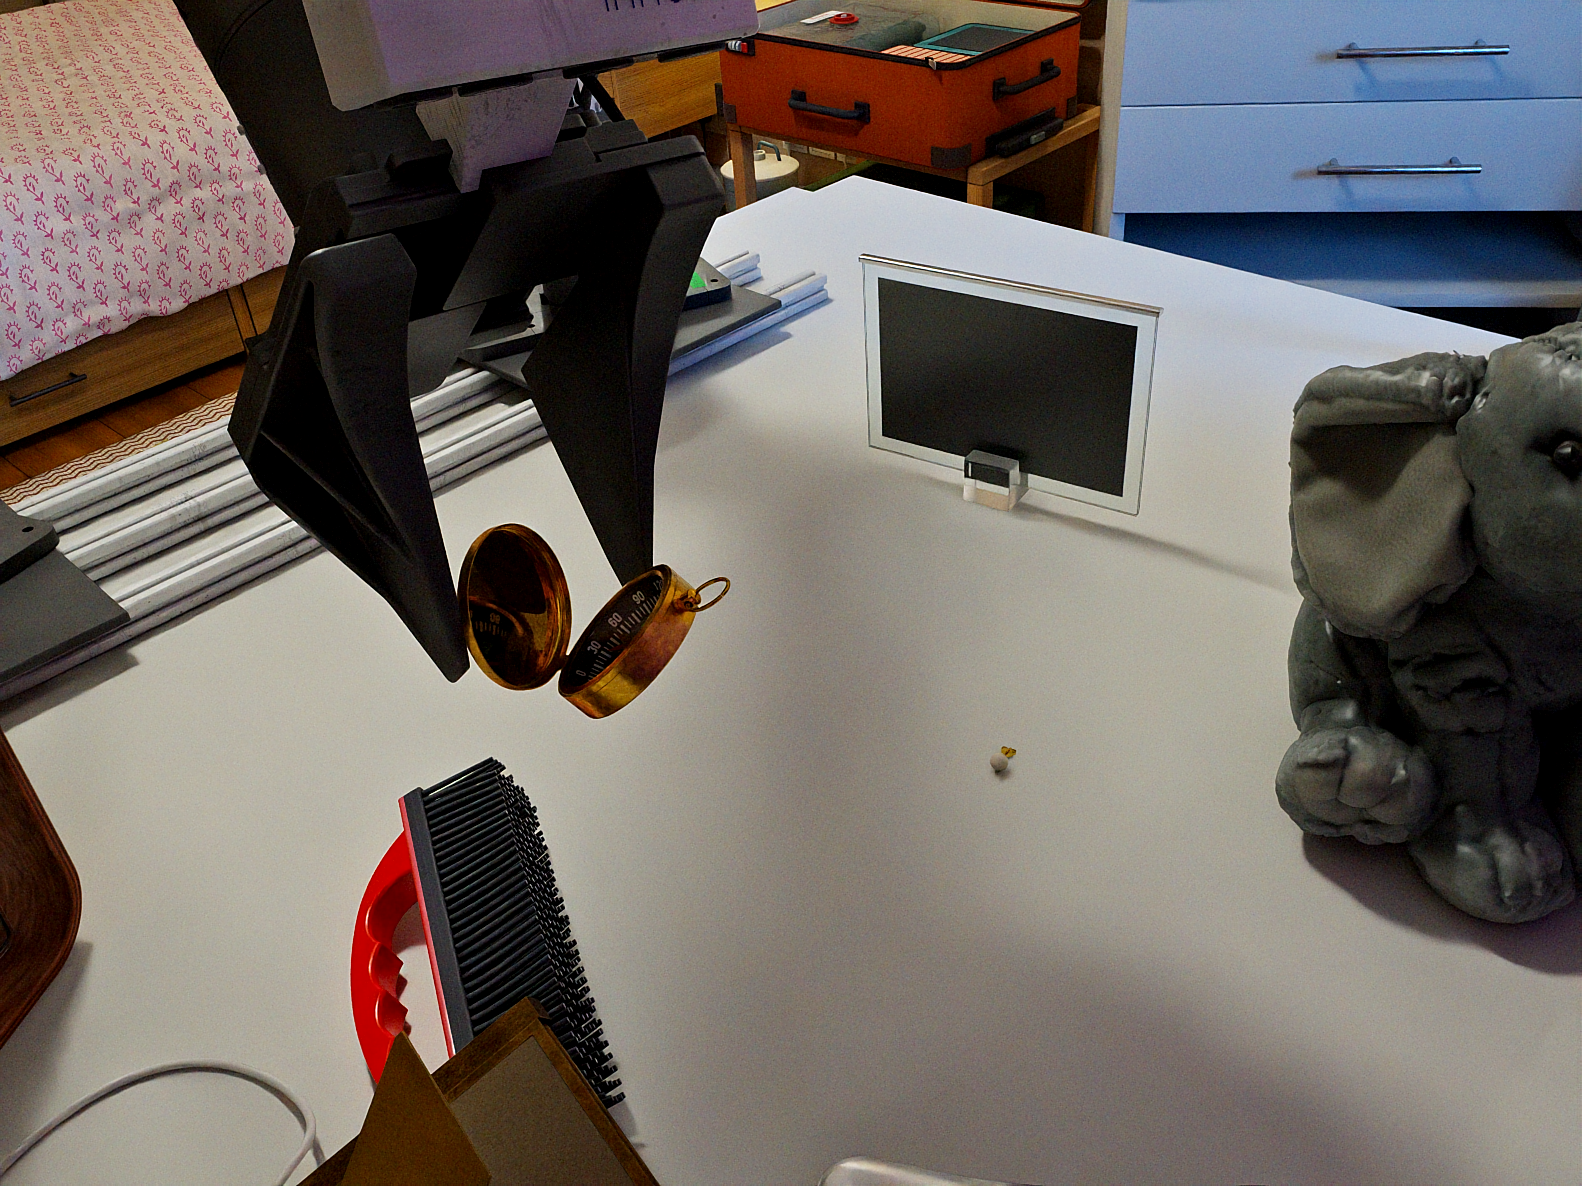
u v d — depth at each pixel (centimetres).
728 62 268.4
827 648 68.3
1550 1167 43.6
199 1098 49.2
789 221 118.0
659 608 34.7
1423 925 51.8
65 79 315.5
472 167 29.8
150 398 305.1
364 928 52.7
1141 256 106.5
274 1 32.2
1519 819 50.7
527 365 39.9
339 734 65.4
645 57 28.5
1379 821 52.5
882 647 68.1
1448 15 178.6
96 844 60.3
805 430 87.1
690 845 57.8
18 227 268.8
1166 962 51.2
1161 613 68.8
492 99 28.4
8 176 269.5
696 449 86.0
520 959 47.4
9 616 70.9
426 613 34.8
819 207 120.4
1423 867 51.8
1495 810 50.7
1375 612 50.1
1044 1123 46.1
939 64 233.8
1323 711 55.1
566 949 50.7
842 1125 46.5
